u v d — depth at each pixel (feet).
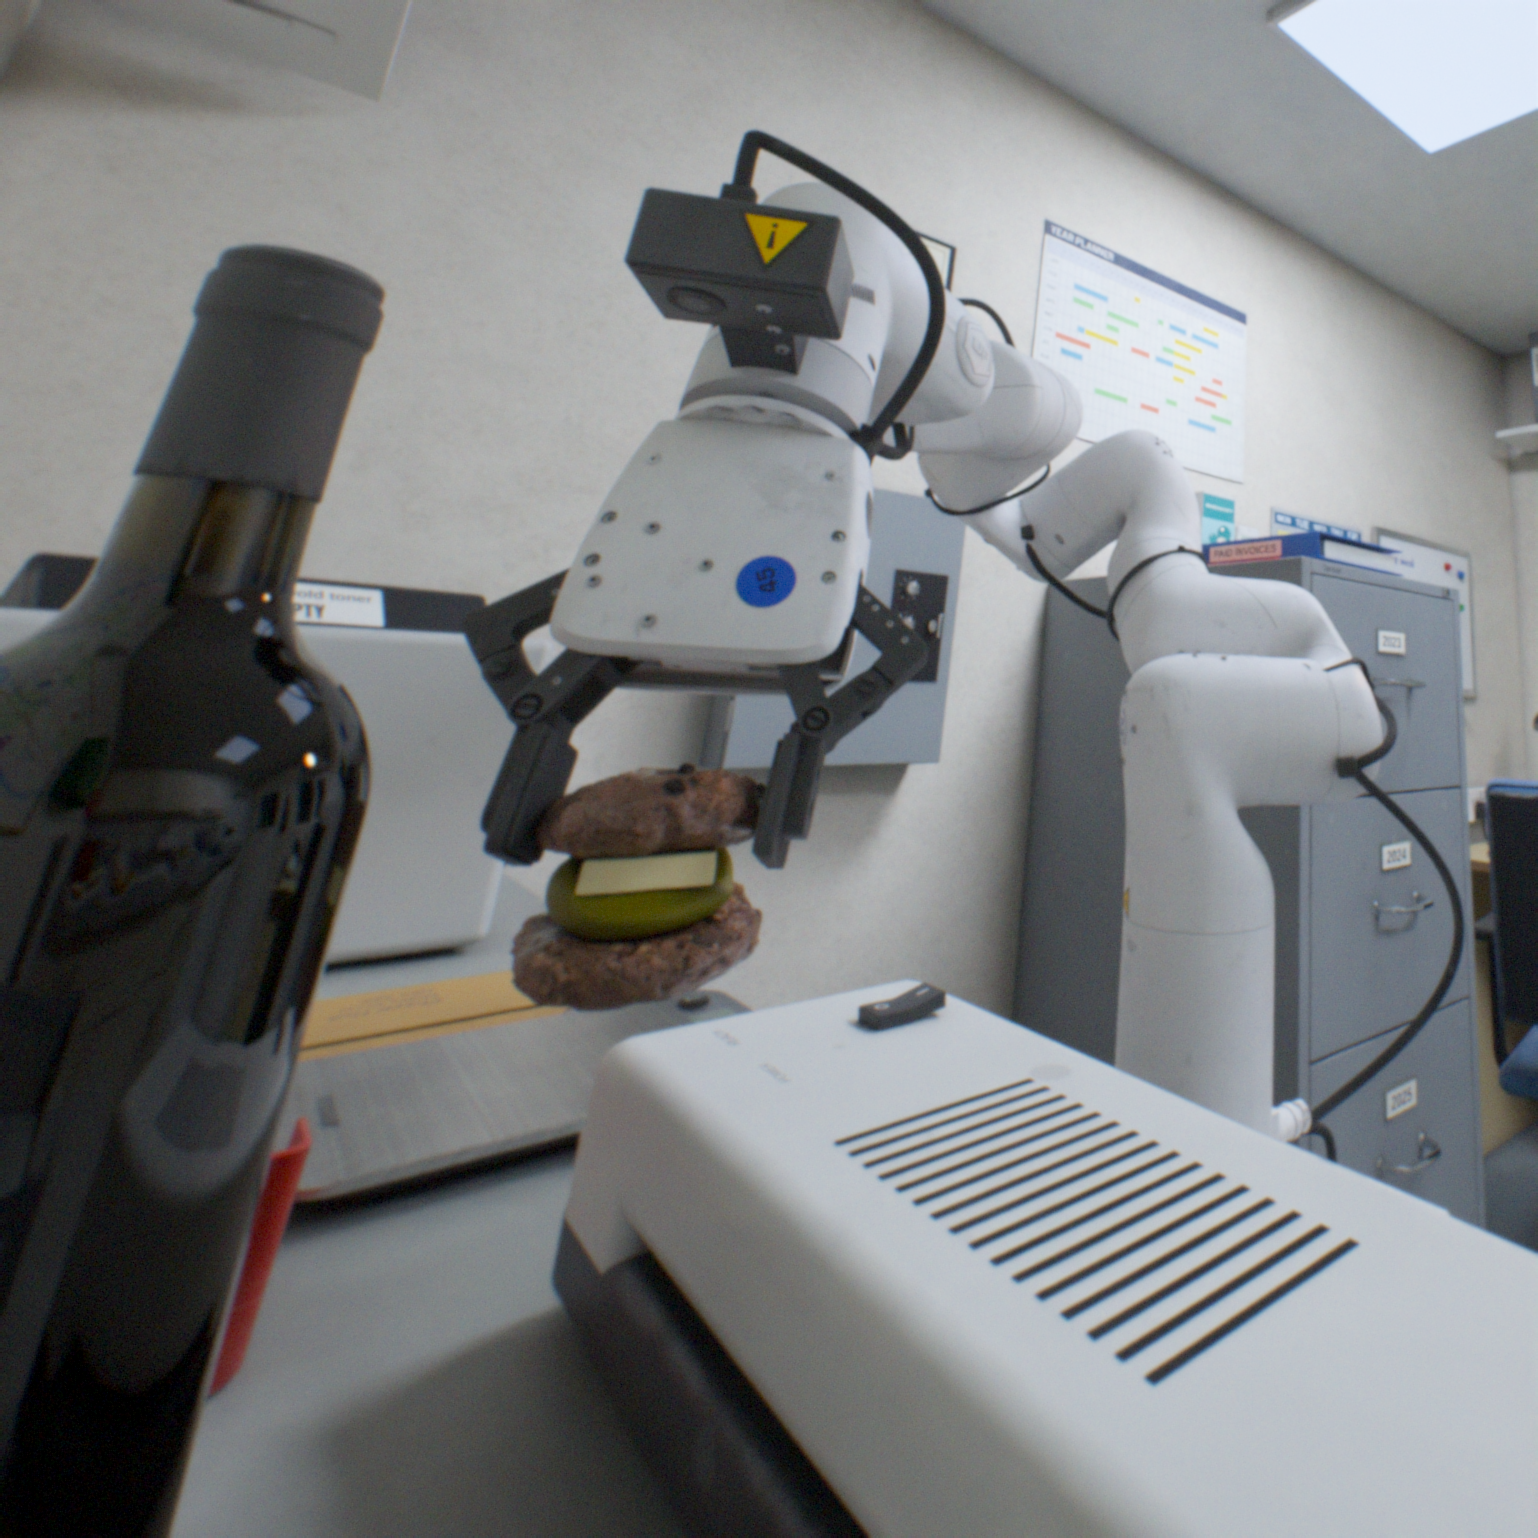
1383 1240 0.748
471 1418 0.886
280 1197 0.945
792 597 1.135
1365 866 4.386
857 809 4.674
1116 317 6.619
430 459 3.672
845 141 5.284
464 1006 1.950
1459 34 5.813
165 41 3.315
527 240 4.047
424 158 3.824
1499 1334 0.639
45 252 3.022
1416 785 4.821
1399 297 9.783
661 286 1.065
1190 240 7.402
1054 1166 0.846
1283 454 7.809
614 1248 0.956
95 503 3.012
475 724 2.437
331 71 3.402
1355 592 4.721
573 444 4.042
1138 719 1.870
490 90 4.040
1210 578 2.322
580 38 4.346
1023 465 2.477
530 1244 1.164
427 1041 1.644
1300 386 8.165
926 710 4.741
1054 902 5.062
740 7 4.958
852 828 4.639
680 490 1.168
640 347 4.308
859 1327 0.660
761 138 1.177
